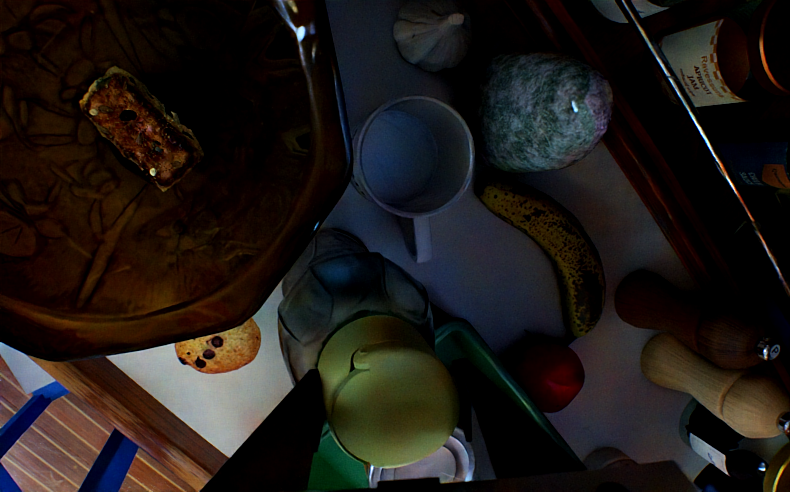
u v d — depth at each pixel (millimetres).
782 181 358
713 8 412
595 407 474
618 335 465
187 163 297
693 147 432
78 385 329
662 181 390
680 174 433
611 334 463
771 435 351
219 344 371
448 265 414
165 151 290
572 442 476
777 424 344
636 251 452
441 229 407
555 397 383
